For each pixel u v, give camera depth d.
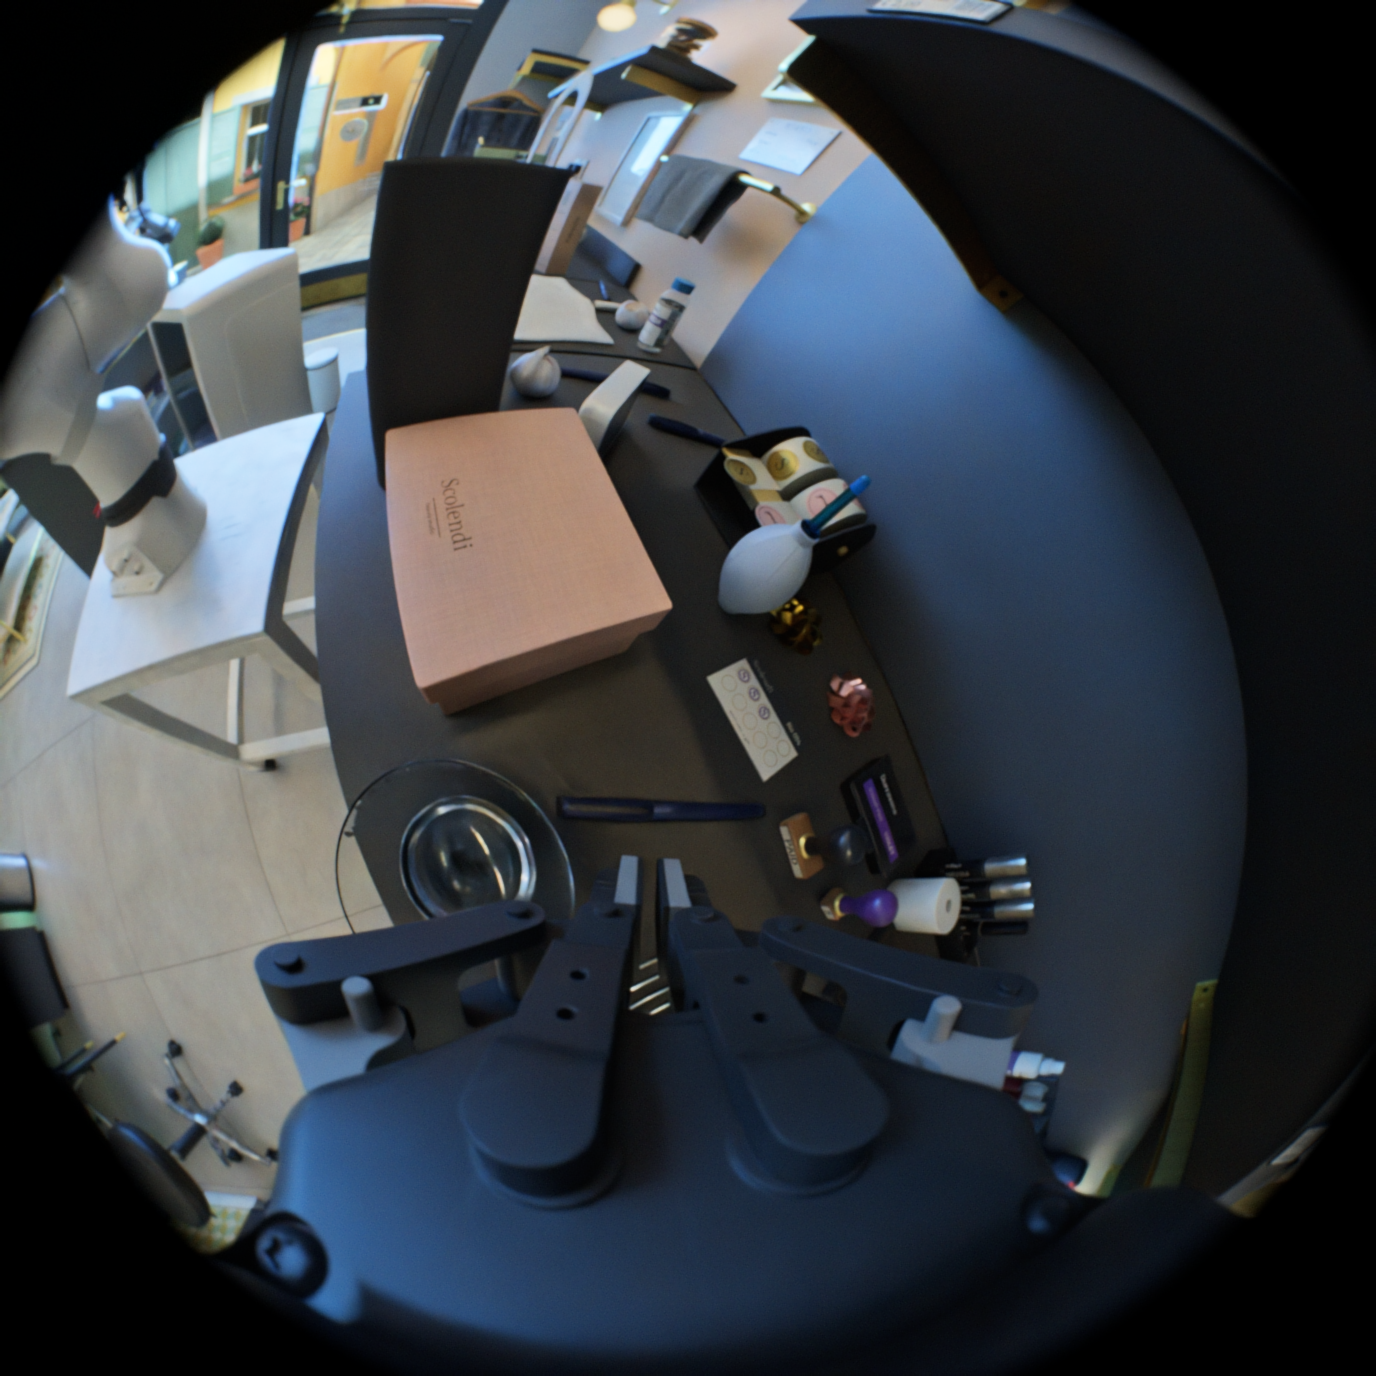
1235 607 0.078
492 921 0.057
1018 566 0.247
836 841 0.218
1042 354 0.152
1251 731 0.075
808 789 0.292
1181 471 0.088
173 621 0.134
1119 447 0.138
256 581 0.221
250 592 0.215
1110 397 0.124
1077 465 0.174
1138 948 0.158
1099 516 0.174
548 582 0.174
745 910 0.233
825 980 0.239
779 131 0.144
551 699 0.221
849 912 0.239
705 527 0.333
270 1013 0.281
